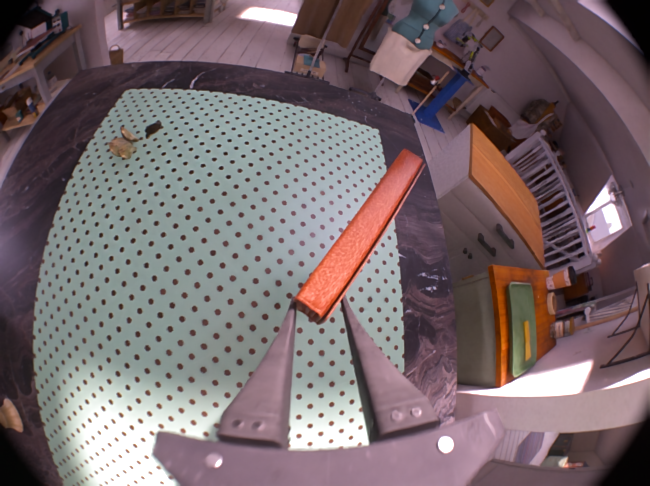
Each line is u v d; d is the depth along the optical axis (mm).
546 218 3317
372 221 194
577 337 580
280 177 468
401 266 494
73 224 280
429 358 437
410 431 69
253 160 462
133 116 397
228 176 430
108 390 219
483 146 1060
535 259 919
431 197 615
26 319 170
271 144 491
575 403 185
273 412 79
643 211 650
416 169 220
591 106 1047
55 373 172
